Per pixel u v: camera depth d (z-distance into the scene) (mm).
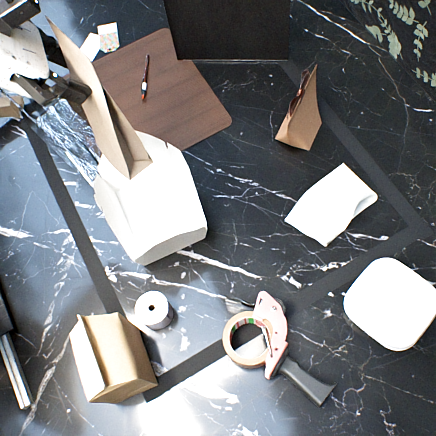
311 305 965
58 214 1094
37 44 616
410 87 1148
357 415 880
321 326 948
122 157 770
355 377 906
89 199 1102
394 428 867
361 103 1142
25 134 1189
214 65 1223
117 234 938
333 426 876
